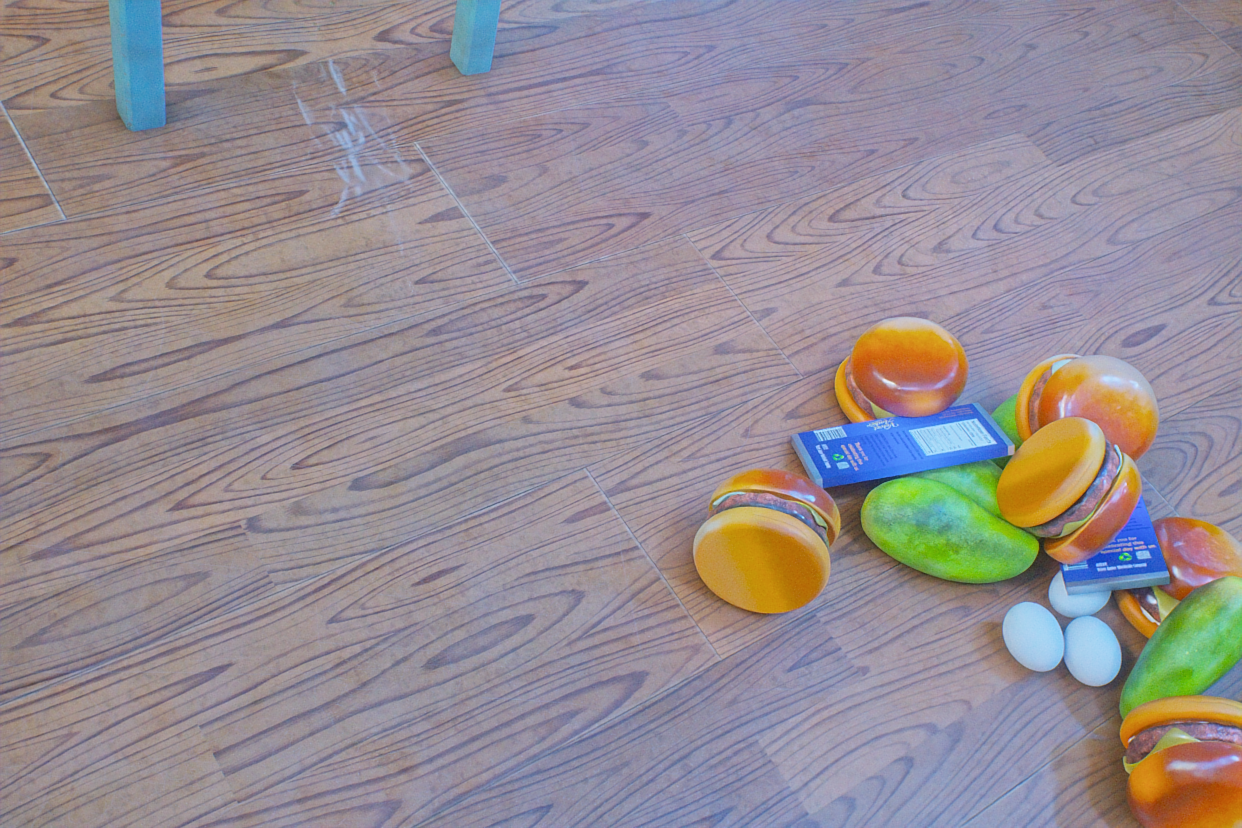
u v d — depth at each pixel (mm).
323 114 1223
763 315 1224
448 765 874
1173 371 1343
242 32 1262
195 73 1209
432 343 1092
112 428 958
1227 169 1613
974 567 1056
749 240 1283
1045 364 1149
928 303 1300
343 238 1136
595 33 1420
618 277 1201
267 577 920
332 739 863
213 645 879
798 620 1024
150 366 1000
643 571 1012
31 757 803
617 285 1194
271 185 1150
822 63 1507
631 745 920
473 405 1064
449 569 965
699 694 960
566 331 1142
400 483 999
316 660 893
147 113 1139
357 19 1322
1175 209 1527
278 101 1217
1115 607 1125
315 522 958
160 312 1034
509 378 1092
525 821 865
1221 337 1401
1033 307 1343
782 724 964
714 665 978
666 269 1225
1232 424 1318
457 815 855
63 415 954
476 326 1117
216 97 1198
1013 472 1082
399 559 959
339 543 953
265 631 896
